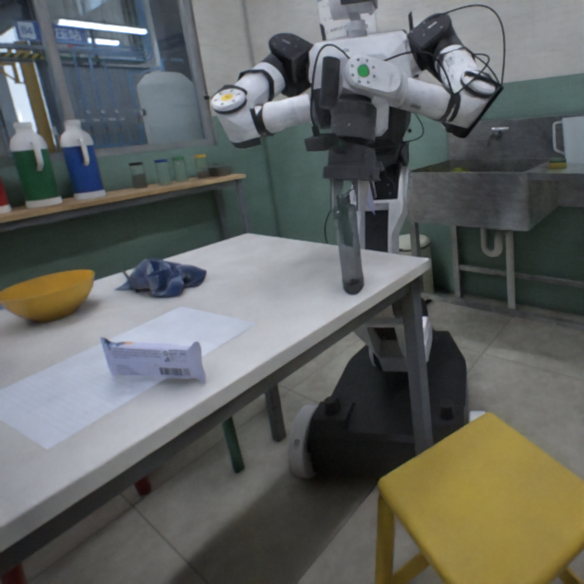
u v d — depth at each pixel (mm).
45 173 1953
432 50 1046
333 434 1187
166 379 561
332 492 1213
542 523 616
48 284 854
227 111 936
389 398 1346
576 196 1964
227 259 1079
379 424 1203
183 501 1225
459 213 1793
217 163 2907
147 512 1199
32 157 1911
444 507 654
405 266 915
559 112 1952
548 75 1943
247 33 3052
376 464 1175
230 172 2716
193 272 909
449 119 873
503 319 2135
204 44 2788
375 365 1411
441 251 2509
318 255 1046
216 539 1101
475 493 674
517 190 1622
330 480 1254
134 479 473
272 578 993
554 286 2154
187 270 904
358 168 768
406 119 1163
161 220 2614
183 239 2735
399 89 790
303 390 1696
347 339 2069
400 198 1189
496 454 747
